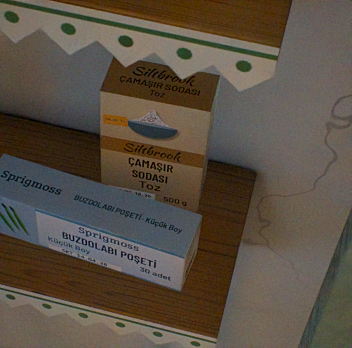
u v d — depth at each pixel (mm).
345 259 544
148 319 708
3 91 841
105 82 694
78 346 1249
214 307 720
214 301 724
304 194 847
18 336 1275
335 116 752
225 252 760
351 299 579
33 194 716
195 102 685
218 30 446
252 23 452
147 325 713
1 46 792
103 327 1182
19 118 859
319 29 682
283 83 737
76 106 831
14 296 733
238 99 767
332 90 729
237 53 451
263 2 465
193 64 465
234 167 832
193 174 745
